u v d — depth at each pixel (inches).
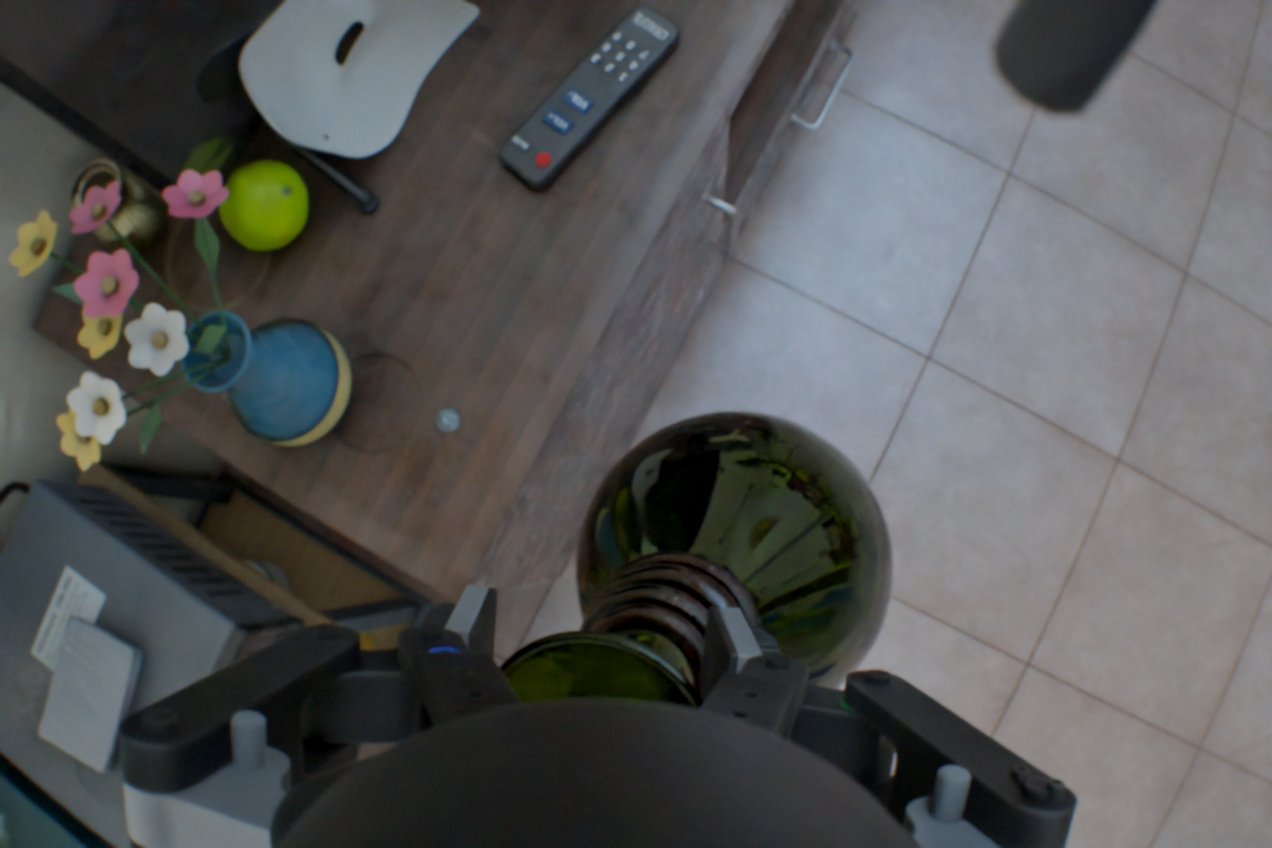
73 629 25.52
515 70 26.80
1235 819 41.87
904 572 45.06
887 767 6.24
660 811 2.35
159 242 26.55
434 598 45.93
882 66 49.35
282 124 23.20
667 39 26.01
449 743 2.90
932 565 45.05
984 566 44.90
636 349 32.11
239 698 4.82
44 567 26.71
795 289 47.55
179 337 15.26
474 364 25.43
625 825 2.26
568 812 2.32
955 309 47.01
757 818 2.42
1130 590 44.27
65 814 27.31
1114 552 44.63
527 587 45.81
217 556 31.47
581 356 25.32
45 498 27.07
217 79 21.49
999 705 43.75
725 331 47.37
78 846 26.31
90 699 25.14
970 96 48.86
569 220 25.95
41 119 23.42
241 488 43.57
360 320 25.79
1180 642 43.67
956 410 46.19
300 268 26.14
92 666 25.36
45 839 26.38
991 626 44.41
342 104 25.06
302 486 25.12
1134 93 48.53
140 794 4.06
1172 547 44.48
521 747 2.76
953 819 4.79
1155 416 45.61
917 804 5.02
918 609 44.74
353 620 33.45
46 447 30.31
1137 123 48.23
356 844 2.35
